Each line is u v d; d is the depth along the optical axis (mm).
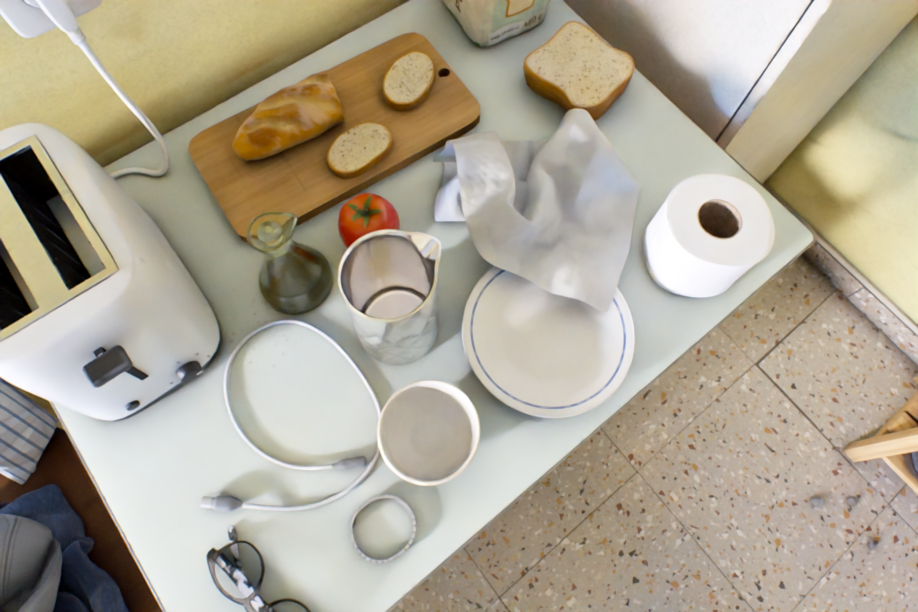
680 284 677
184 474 606
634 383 661
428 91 770
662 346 678
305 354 658
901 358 1474
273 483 607
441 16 847
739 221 642
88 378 485
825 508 1334
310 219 719
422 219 726
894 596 1273
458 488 612
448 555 589
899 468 1269
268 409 634
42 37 596
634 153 774
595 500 1320
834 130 1301
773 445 1381
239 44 753
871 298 1465
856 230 1402
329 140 743
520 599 1241
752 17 682
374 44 823
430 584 1245
